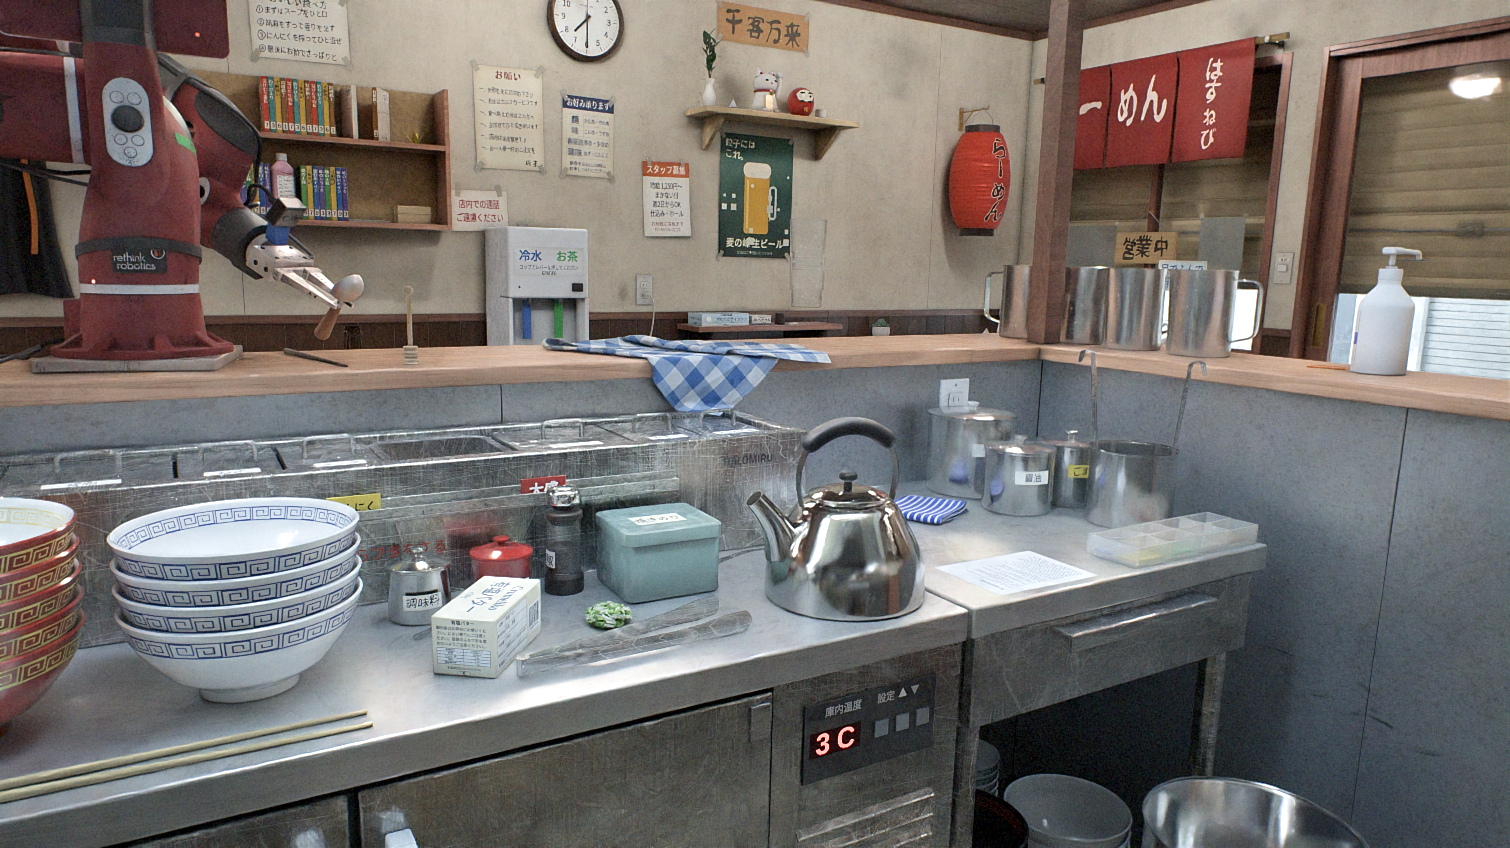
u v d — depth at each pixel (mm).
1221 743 1724
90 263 1249
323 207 3271
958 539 1481
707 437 1356
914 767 1190
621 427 1459
